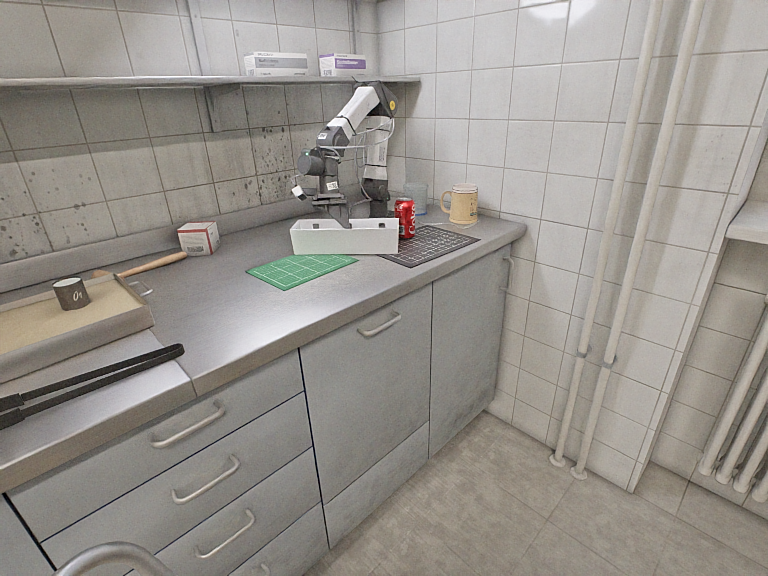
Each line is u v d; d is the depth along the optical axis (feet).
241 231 4.419
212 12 3.655
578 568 3.819
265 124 4.322
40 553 1.930
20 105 2.947
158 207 3.819
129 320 2.476
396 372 3.637
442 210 4.933
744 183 3.117
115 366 2.153
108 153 3.418
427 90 4.735
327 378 3.017
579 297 4.210
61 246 3.374
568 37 3.500
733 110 2.886
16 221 3.122
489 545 4.051
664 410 4.159
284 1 4.079
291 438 2.932
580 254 4.055
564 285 4.289
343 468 3.495
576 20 3.414
